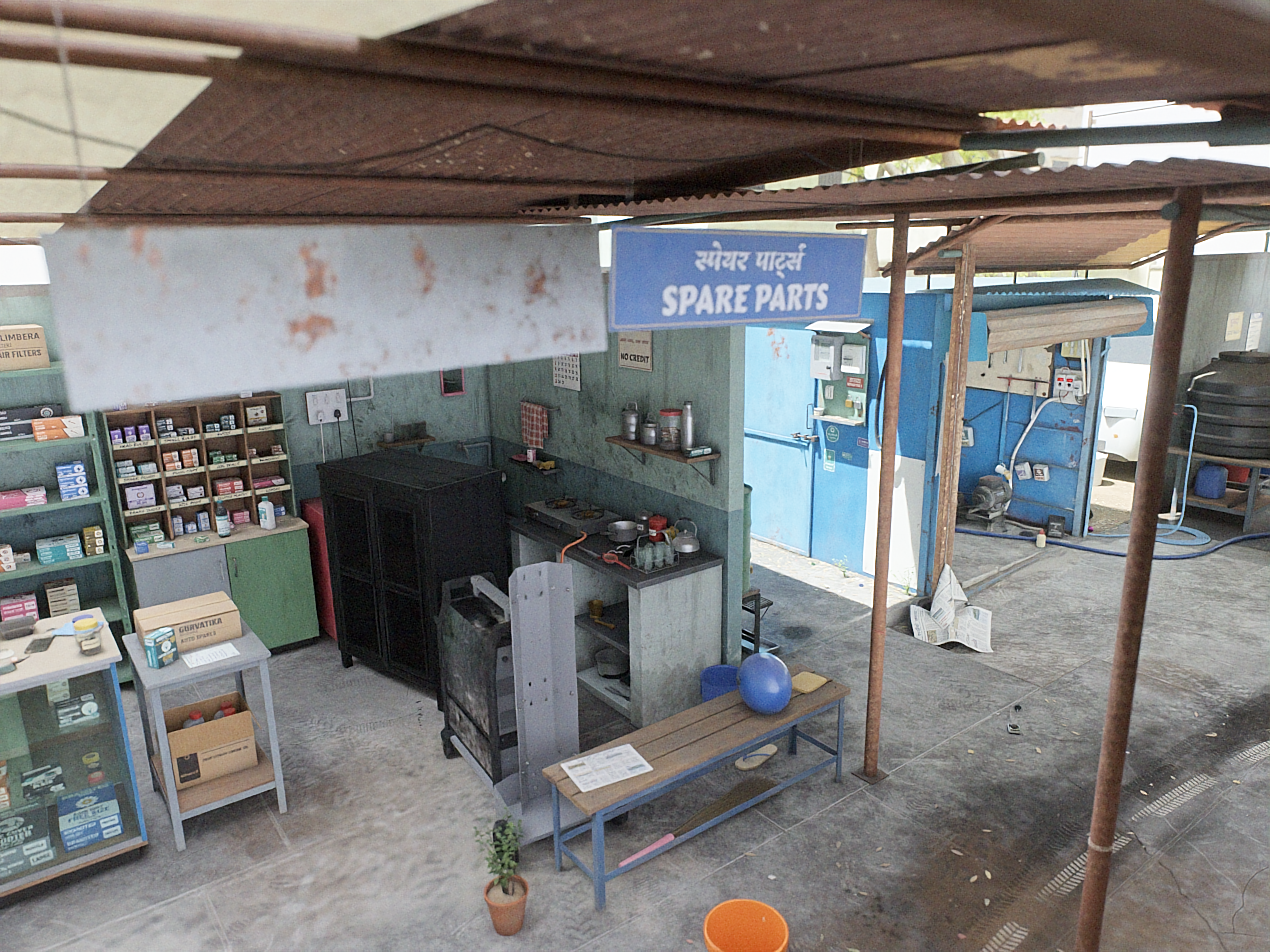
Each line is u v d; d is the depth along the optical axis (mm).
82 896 3344
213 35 1227
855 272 2531
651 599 4279
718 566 4514
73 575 4939
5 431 4482
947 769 4057
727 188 3884
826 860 3471
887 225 5319
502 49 1529
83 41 1357
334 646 5433
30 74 1584
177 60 1425
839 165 3455
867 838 3595
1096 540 7118
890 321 3494
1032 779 3971
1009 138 2260
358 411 5738
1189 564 6560
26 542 4775
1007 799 3831
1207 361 7945
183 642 3654
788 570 6575
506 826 3414
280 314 1365
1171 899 3235
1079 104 2138
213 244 1294
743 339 4259
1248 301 8242
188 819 3790
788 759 4157
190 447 5164
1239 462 7131
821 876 3383
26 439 4505
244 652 3642
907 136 2531
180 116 2036
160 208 3666
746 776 4030
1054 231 5456
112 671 3312
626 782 3227
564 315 1671
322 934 3137
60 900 3325
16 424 4505
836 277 2488
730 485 4397
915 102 2155
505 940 3096
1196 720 4434
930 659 5132
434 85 1683
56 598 4739
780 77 1806
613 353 4986
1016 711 4548
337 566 4968
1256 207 2293
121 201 3436
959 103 2147
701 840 3600
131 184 2948
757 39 1436
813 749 4236
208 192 3271
